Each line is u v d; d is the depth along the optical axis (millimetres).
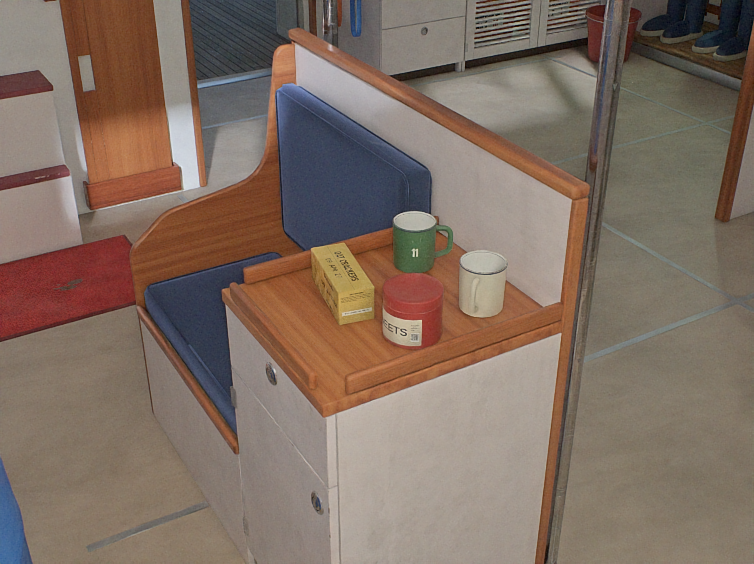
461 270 1663
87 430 2544
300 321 1674
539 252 1687
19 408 2625
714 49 5099
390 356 1583
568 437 1888
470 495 1760
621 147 4195
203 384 2137
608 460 2441
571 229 1587
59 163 3324
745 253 3374
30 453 2465
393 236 1808
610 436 2522
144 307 2437
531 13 5126
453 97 4741
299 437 1617
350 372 1545
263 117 4508
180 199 3750
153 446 2489
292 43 2332
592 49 5195
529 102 4679
